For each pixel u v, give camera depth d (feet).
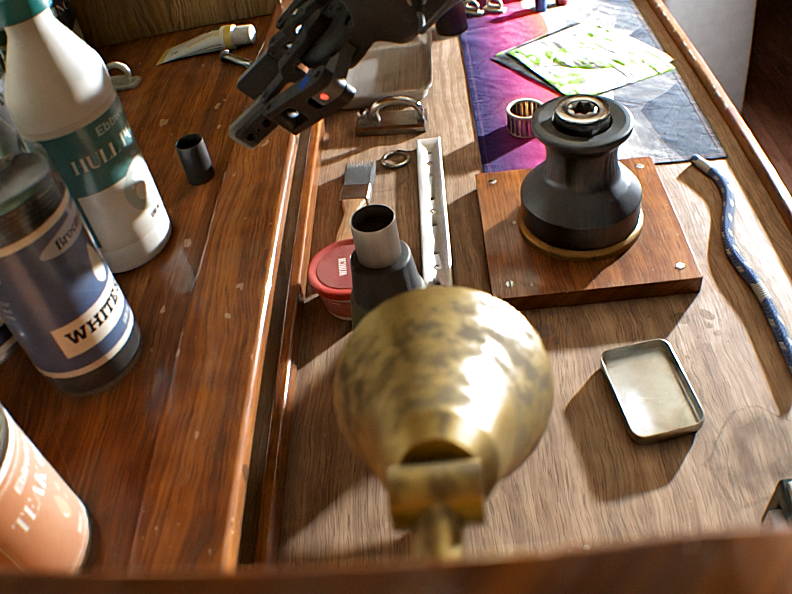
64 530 1.043
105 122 1.386
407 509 0.563
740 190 2.846
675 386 2.247
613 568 0.272
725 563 0.266
